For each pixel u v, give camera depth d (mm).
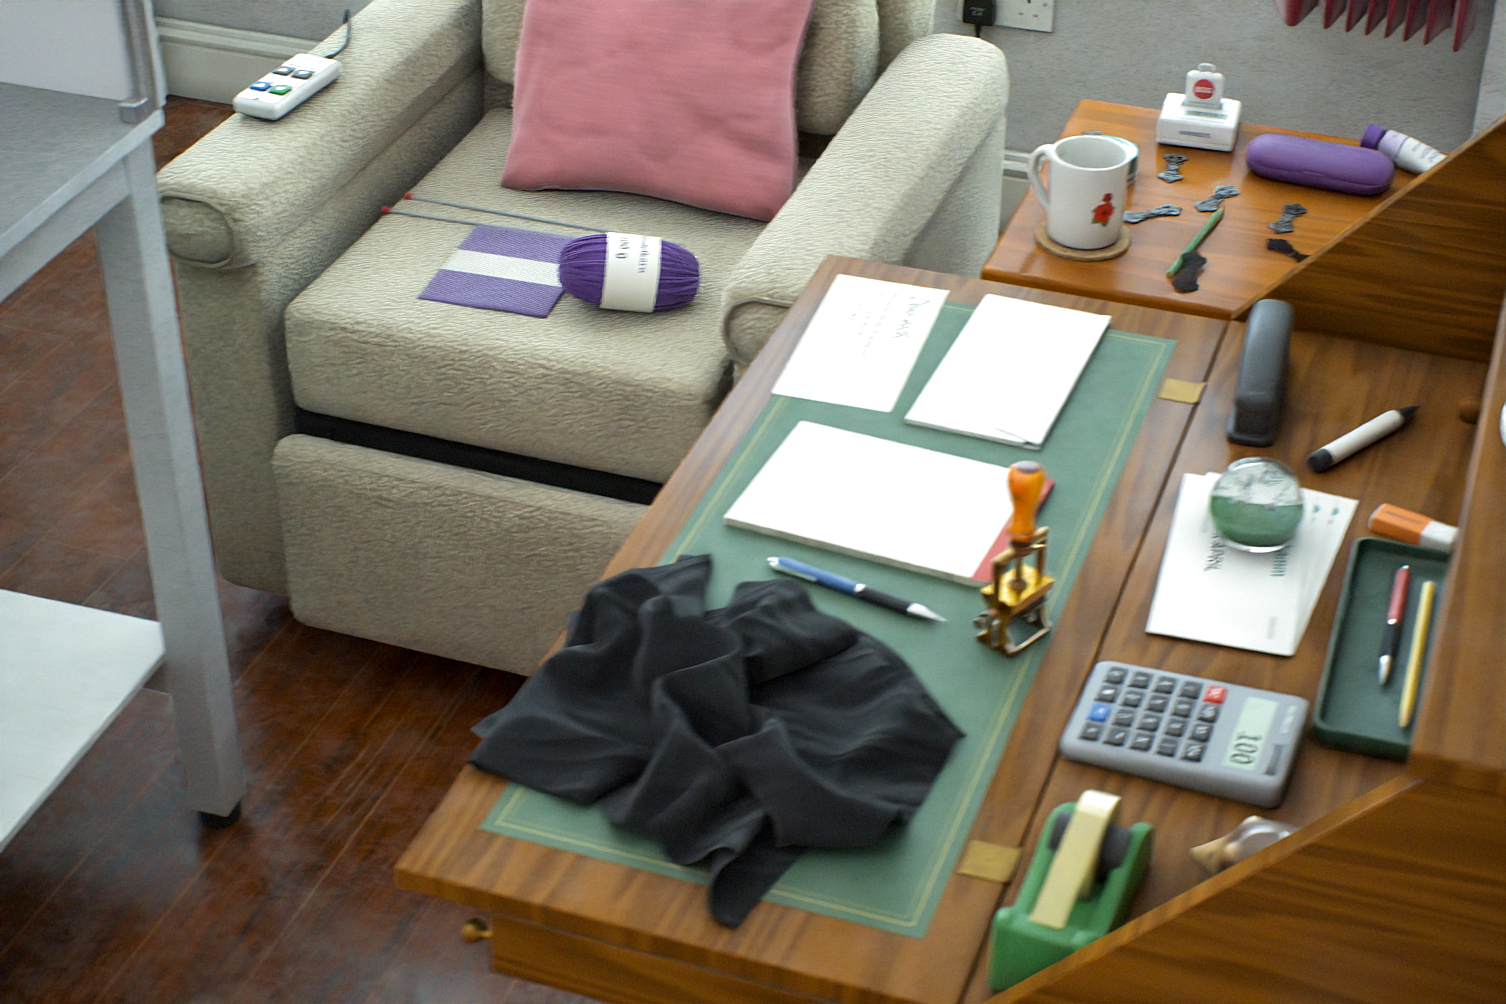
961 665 1673
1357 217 2594
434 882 1498
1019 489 1617
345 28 2907
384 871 2578
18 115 2189
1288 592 1741
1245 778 1547
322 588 2752
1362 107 3508
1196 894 1277
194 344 2713
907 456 1882
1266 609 1723
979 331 2049
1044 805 1552
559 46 2800
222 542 2863
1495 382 1448
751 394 1972
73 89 2226
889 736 1579
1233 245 2540
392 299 2649
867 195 2544
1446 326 2011
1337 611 1727
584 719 1603
